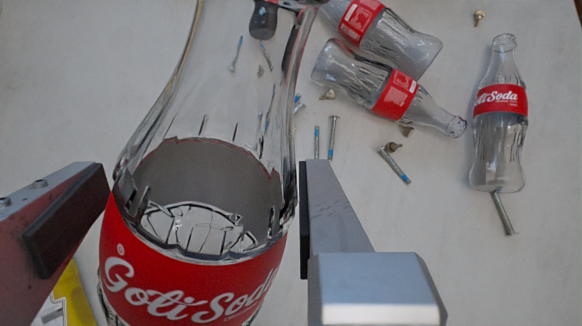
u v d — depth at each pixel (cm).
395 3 44.4
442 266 39.6
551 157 41.2
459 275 39.4
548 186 40.7
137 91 43.3
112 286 9.0
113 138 42.5
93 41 44.4
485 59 43.1
